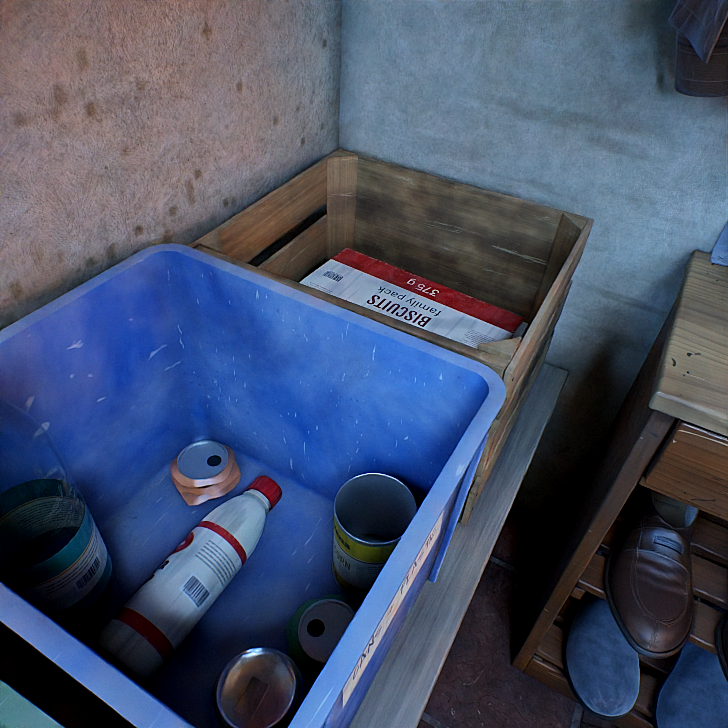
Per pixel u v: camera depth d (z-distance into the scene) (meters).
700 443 0.518
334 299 0.547
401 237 0.824
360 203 0.824
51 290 0.514
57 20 0.435
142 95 0.523
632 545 0.726
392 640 0.531
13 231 0.464
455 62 0.712
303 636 0.515
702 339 0.564
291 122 0.734
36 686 0.513
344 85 0.800
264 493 0.615
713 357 0.545
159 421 0.644
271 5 0.627
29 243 0.479
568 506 1.060
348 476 0.615
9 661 0.526
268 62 0.656
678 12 0.483
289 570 0.596
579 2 0.618
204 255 0.553
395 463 0.563
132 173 0.545
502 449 0.736
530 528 1.117
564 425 0.955
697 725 0.768
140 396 0.603
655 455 0.577
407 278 0.793
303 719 0.272
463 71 0.713
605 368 0.856
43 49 0.434
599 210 0.730
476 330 0.717
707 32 0.442
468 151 0.768
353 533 0.619
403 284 0.781
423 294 0.767
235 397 0.642
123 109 0.511
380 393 0.520
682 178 0.665
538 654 0.882
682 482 0.552
